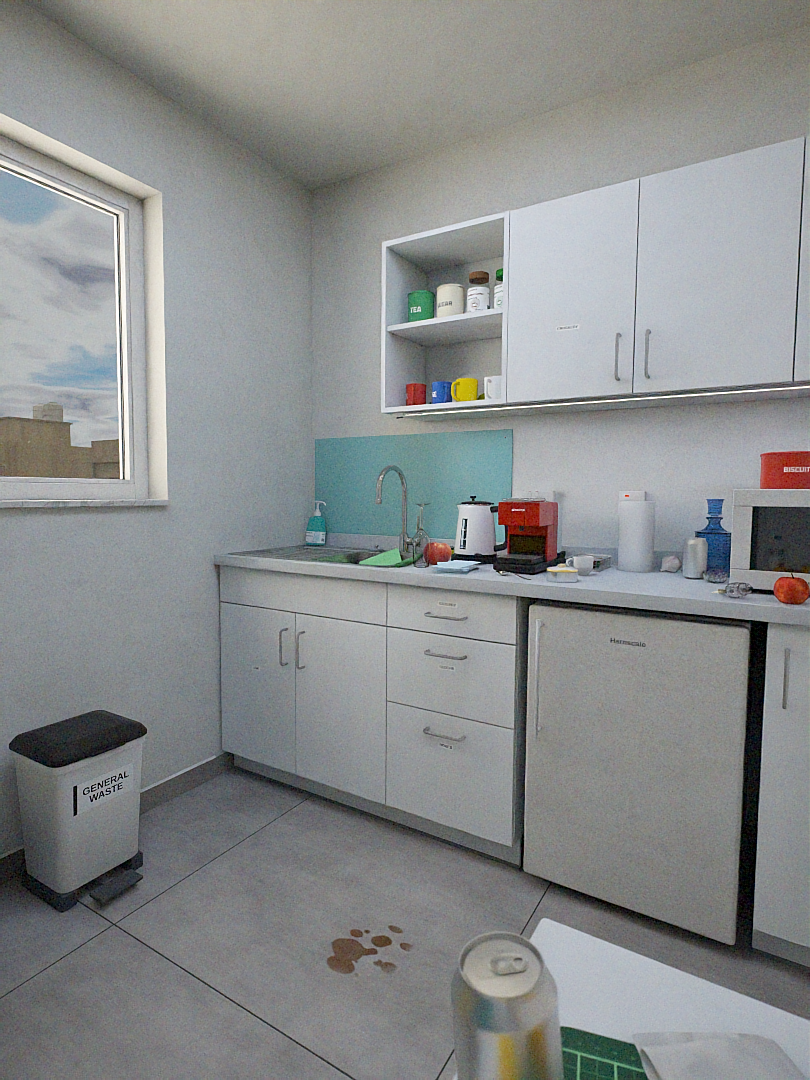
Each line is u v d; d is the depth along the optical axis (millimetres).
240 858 1884
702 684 1480
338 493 2769
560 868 1698
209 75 2004
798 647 1375
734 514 1551
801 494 1473
